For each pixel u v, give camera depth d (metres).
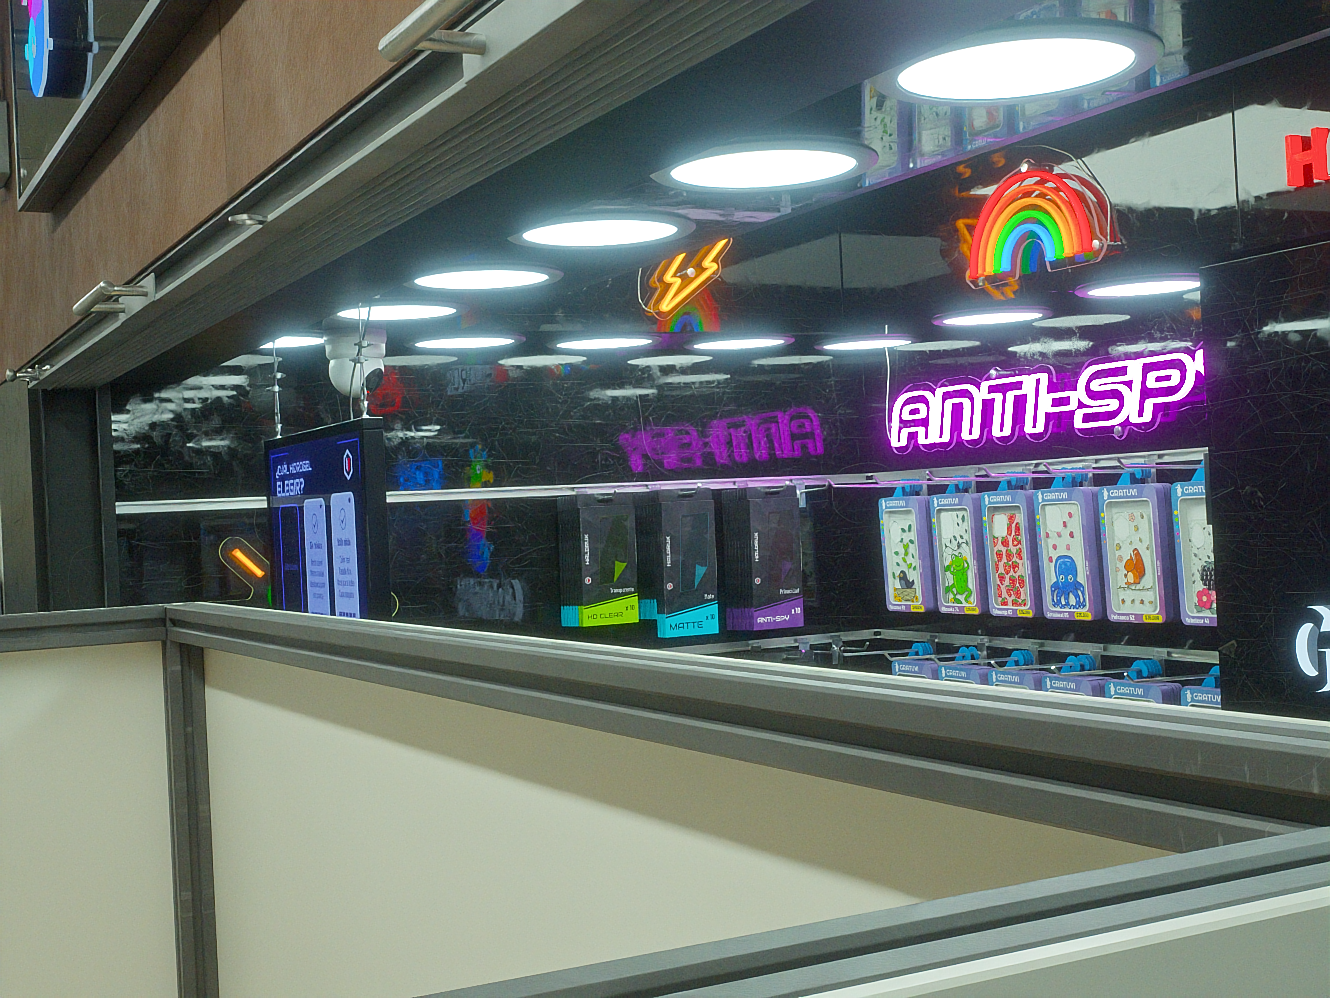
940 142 1.334
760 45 0.846
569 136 1.027
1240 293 2.030
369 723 1.059
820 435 3.059
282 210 1.065
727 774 0.658
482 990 0.209
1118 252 2.212
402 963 1.020
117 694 1.461
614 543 2.752
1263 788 0.382
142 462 2.500
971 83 1.137
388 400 2.680
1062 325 2.623
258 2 1.098
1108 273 2.230
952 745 0.493
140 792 1.468
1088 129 2.253
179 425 2.527
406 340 2.567
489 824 0.884
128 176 1.518
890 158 1.387
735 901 0.657
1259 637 2.025
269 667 1.271
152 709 1.475
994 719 0.465
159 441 2.513
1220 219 2.054
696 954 0.221
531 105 0.822
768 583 2.879
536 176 1.142
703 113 0.985
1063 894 0.246
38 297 2.065
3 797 1.416
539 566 2.794
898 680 0.550
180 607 1.407
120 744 1.461
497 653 0.785
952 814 0.532
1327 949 0.234
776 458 3.014
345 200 1.039
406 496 2.700
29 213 2.107
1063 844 0.486
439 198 1.052
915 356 2.965
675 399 2.922
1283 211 1.968
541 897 0.827
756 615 2.868
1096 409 2.517
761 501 2.873
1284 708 1.996
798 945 0.224
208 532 2.542
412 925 1.001
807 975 0.209
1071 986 0.213
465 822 0.916
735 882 0.656
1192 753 0.400
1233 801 0.398
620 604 2.757
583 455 2.837
